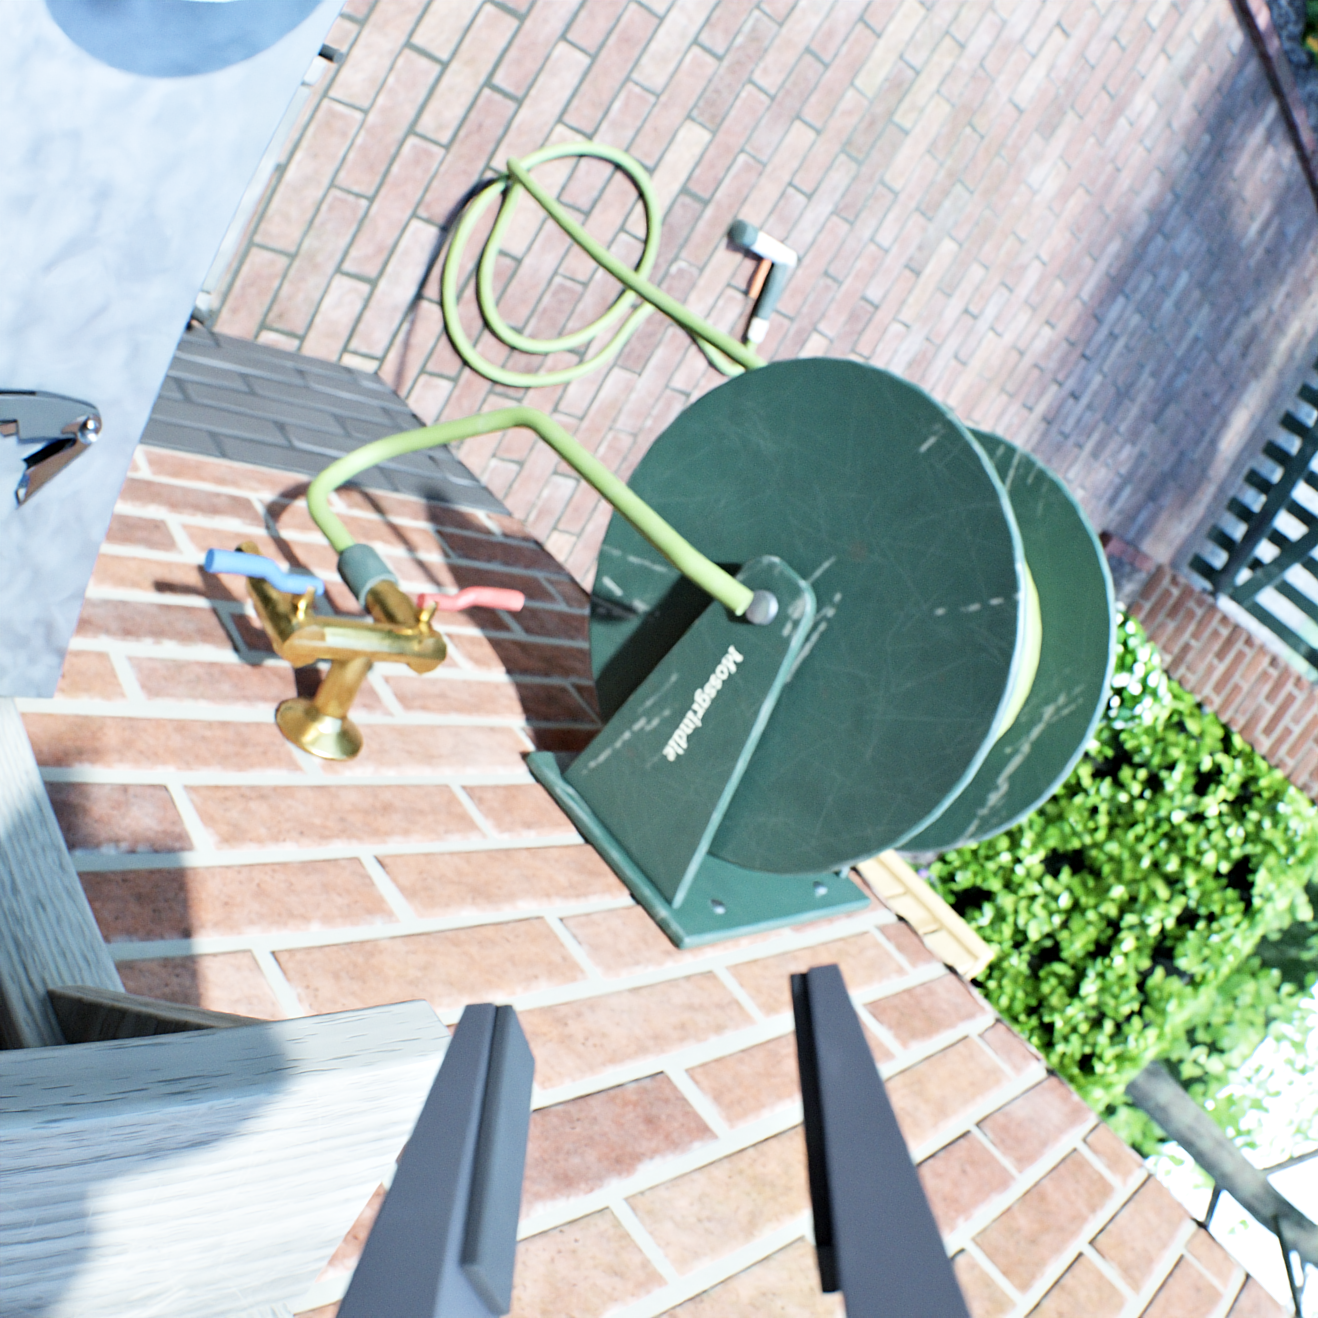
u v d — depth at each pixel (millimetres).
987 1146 749
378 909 640
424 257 1480
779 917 855
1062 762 830
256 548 734
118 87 364
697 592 815
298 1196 288
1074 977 4138
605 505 2039
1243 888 3793
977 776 873
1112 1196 769
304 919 597
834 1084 97
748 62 1584
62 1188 214
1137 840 4036
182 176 408
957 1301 74
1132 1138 12902
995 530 676
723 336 1024
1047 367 2720
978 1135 762
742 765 763
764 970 809
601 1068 629
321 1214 305
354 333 1489
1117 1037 3995
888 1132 91
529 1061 116
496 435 1774
